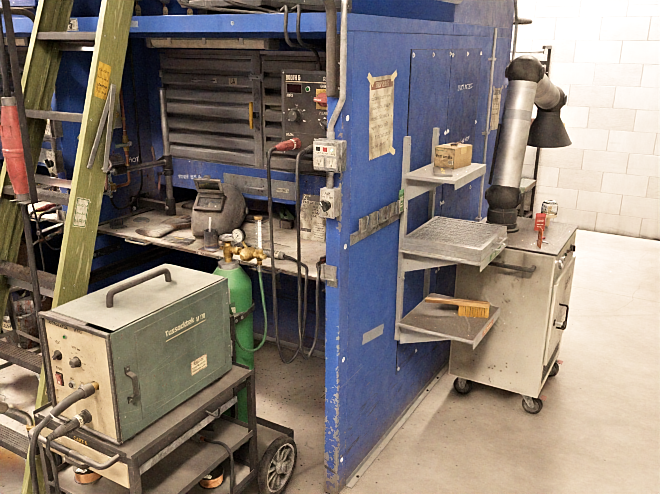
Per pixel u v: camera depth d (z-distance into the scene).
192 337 2.095
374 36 2.182
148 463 1.949
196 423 2.144
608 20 5.689
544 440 2.941
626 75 5.735
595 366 3.624
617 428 3.038
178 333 2.030
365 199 2.335
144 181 3.313
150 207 3.240
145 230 2.917
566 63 5.962
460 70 3.001
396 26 2.324
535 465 2.766
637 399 3.289
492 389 3.373
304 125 2.319
